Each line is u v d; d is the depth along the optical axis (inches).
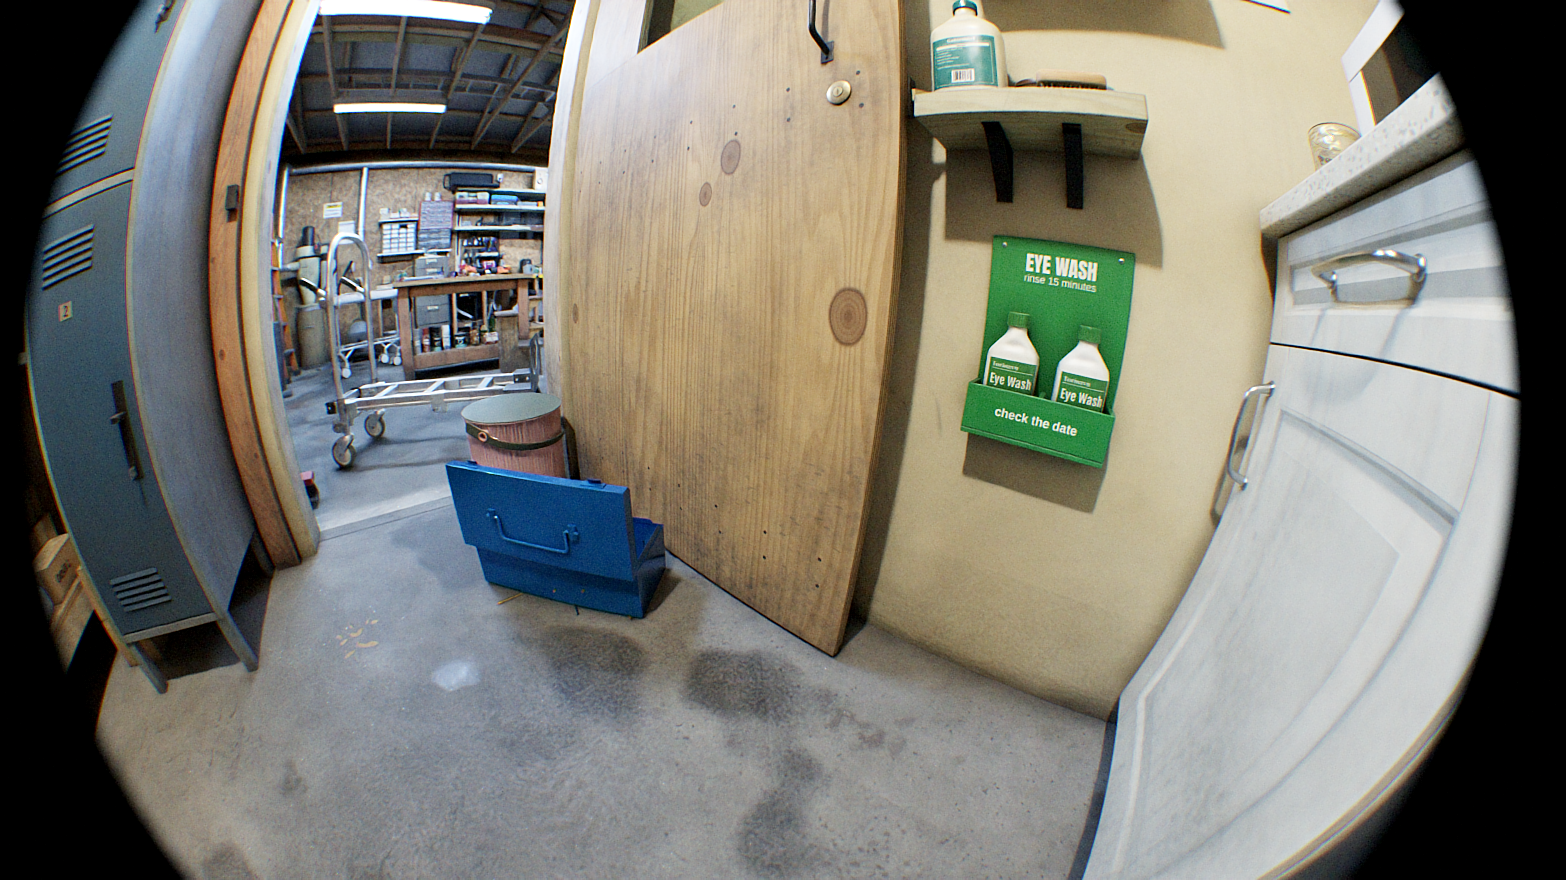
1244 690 6.25
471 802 13.20
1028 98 13.98
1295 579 5.96
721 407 31.68
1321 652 3.23
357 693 16.45
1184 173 12.89
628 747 20.19
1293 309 8.74
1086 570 20.72
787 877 12.72
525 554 29.59
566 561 29.35
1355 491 3.84
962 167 21.72
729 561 34.79
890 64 17.70
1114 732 18.08
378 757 12.88
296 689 13.41
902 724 22.87
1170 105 11.96
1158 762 9.10
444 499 45.05
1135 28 11.23
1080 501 20.76
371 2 34.01
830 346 24.41
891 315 21.88
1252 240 11.01
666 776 18.59
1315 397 6.80
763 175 25.03
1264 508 9.63
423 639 23.94
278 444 23.85
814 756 20.73
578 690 23.84
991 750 19.68
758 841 14.90
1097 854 8.01
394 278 148.84
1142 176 14.71
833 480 26.04
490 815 12.90
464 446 61.93
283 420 25.89
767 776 19.24
